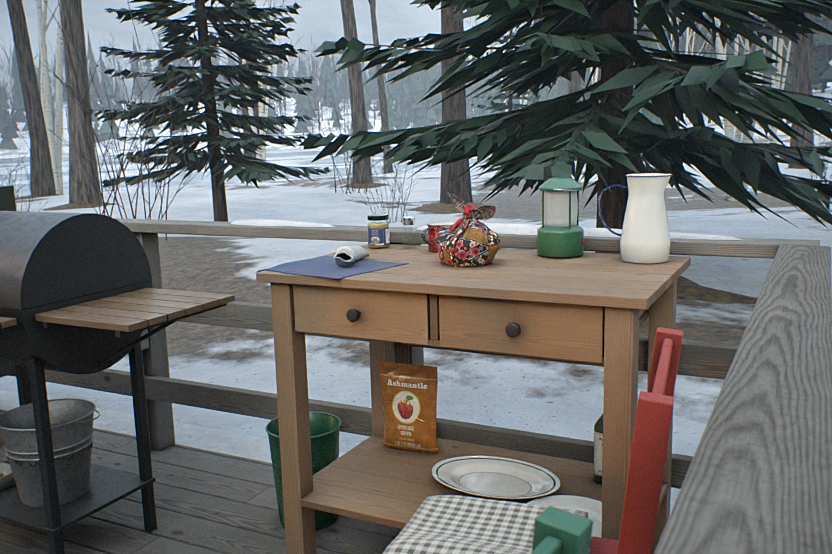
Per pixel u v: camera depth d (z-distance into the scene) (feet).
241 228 9.084
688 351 7.046
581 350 5.563
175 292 7.587
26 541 8.133
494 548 4.309
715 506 2.039
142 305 7.019
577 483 7.091
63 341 7.055
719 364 6.944
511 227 7.709
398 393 7.838
